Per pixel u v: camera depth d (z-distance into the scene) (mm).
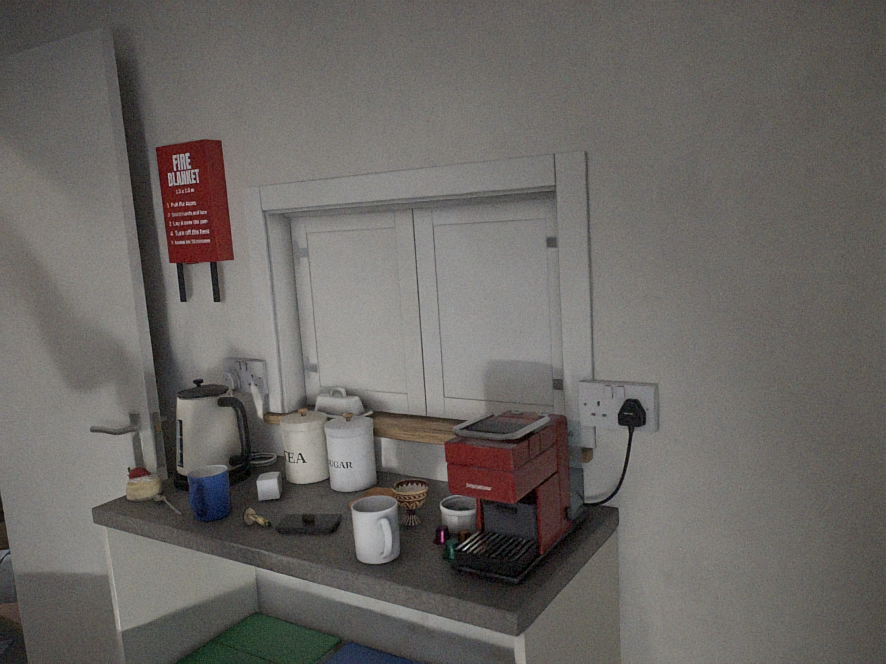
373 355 1843
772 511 1328
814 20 1173
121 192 1875
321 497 1640
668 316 1370
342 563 1314
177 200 1943
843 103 1170
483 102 1496
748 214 1270
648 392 1384
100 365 2037
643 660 1509
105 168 1888
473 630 1726
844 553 1276
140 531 1583
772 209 1249
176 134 1980
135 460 2013
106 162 1882
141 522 1576
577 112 1397
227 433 1761
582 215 1410
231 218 1923
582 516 1410
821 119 1190
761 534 1345
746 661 1397
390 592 1234
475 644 1729
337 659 1780
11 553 2539
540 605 1178
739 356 1315
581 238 1419
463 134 1531
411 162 1608
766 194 1250
